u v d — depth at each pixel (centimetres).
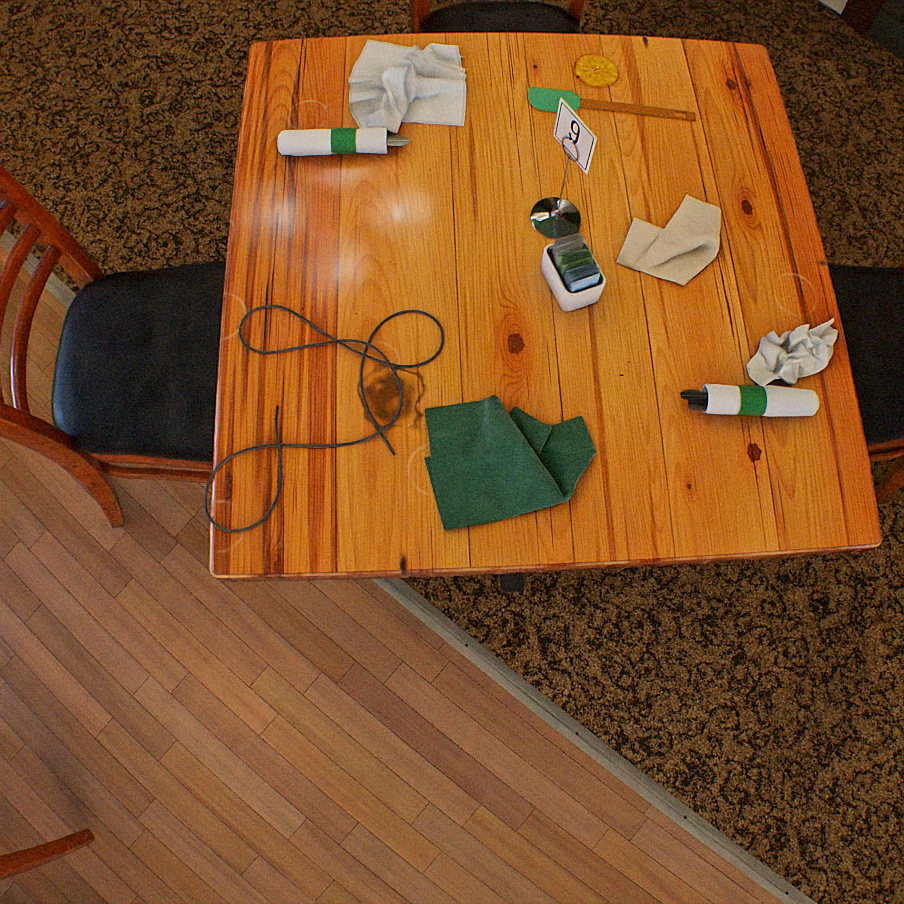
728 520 106.3
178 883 156.7
